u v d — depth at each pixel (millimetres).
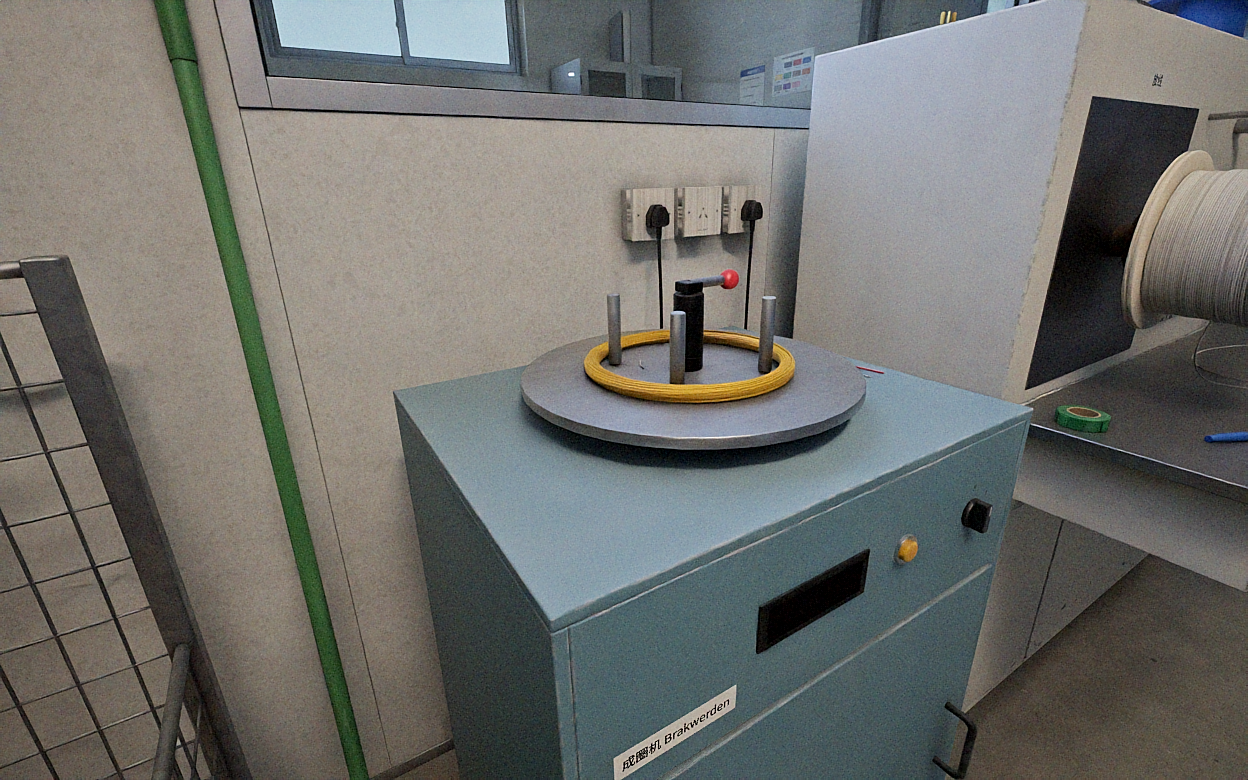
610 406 564
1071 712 1158
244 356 751
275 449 700
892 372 763
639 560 395
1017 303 771
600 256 989
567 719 376
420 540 806
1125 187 826
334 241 769
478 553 483
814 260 1047
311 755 962
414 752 1073
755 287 1206
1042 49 692
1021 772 1045
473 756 777
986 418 611
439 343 883
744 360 698
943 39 785
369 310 816
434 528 669
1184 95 850
